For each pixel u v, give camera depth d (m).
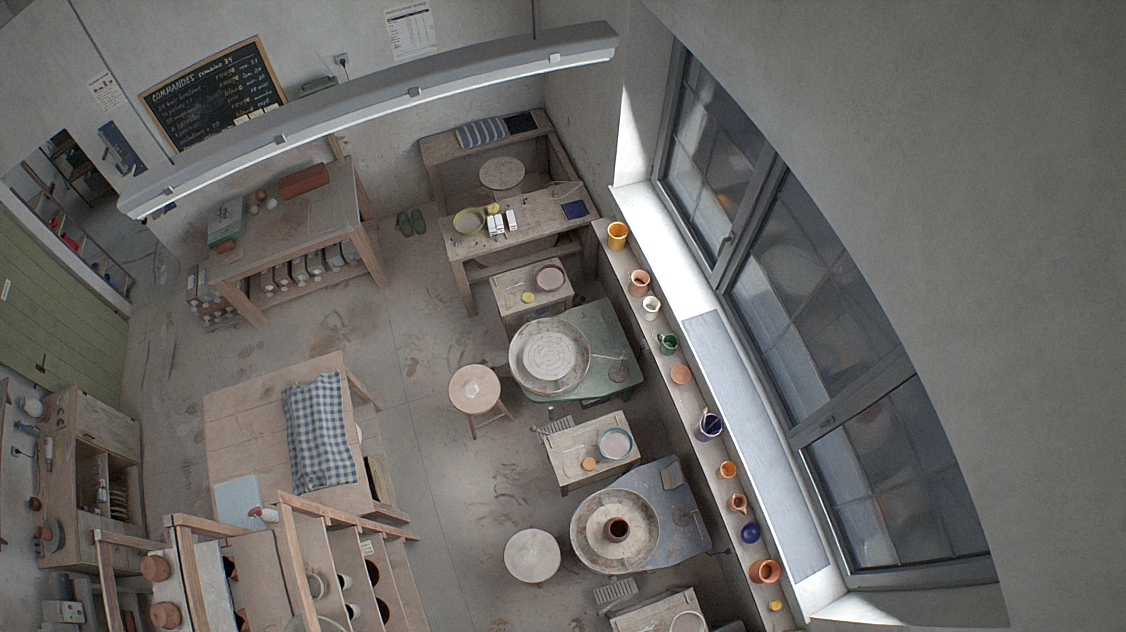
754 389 2.243
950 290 0.818
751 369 2.290
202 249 3.544
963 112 0.644
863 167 0.975
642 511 2.645
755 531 2.089
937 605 1.071
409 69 0.940
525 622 2.714
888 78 0.794
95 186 4.508
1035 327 0.609
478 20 2.846
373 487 2.904
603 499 2.685
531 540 2.566
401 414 3.347
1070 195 0.471
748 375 2.276
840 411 1.635
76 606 1.804
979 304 0.744
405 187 3.927
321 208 3.177
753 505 2.133
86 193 4.722
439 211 4.130
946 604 1.033
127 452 2.922
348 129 3.228
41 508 2.043
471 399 2.921
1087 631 0.433
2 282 2.061
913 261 0.909
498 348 3.556
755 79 1.247
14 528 1.777
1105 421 0.458
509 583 2.831
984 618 0.793
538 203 3.193
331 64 2.731
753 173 1.772
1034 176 0.536
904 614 1.174
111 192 4.651
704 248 2.478
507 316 3.106
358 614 1.777
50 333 2.576
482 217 3.037
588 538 2.489
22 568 1.704
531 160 4.156
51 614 1.632
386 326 3.655
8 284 2.125
